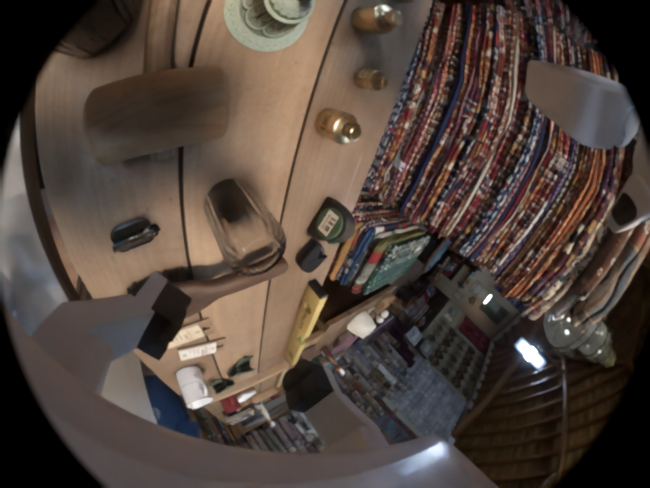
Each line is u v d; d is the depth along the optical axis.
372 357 4.157
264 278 0.283
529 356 3.619
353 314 1.174
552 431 1.302
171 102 0.094
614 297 0.248
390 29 0.160
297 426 2.249
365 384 3.623
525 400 2.631
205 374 0.455
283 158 0.249
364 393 3.441
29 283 0.109
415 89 0.731
